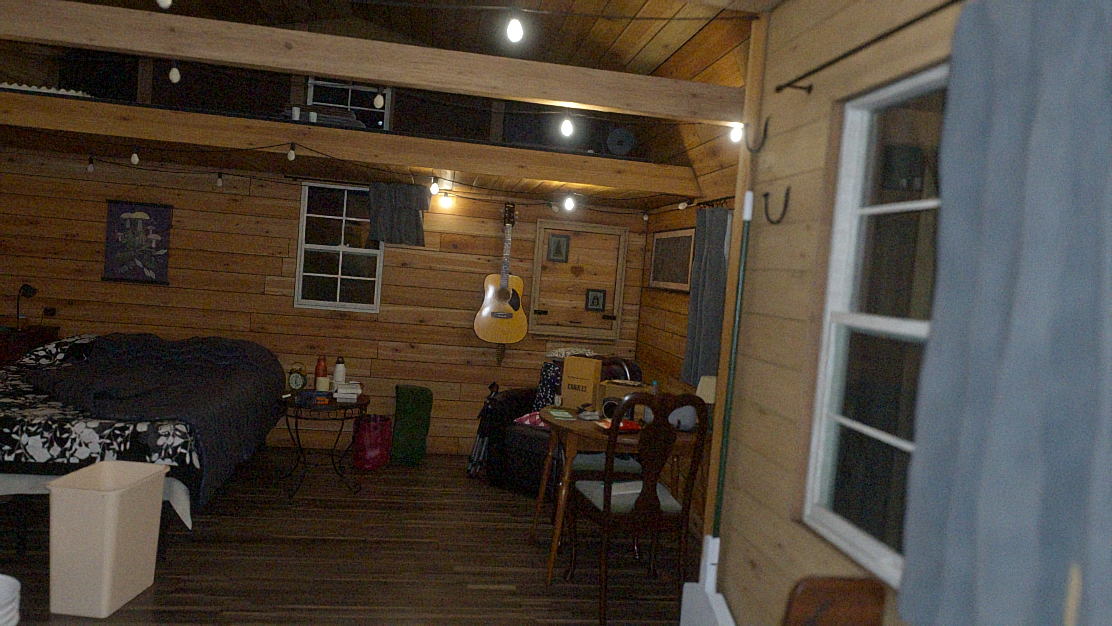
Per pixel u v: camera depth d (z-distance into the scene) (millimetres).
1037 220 1100
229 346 4892
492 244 5660
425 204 5352
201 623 2889
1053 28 1120
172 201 5299
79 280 5243
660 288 5210
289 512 4177
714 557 2438
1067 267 1156
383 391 5604
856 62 1888
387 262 5551
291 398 4527
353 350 5553
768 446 2208
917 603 1344
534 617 3173
